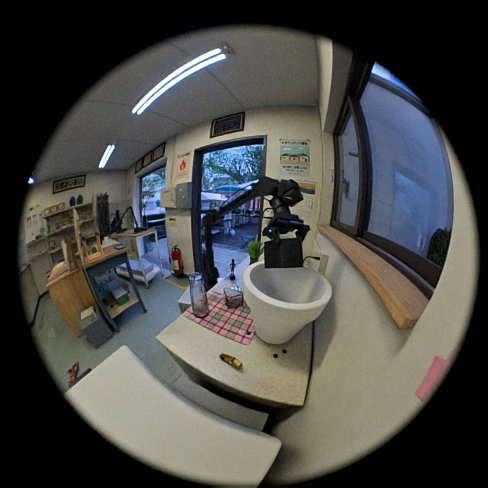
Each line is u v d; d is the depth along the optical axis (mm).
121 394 69
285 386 272
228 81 452
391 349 75
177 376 368
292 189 361
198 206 1746
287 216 381
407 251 166
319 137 836
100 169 1336
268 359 377
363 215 429
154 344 904
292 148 988
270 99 719
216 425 87
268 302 304
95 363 355
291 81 395
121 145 996
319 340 393
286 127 910
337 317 317
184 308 829
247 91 612
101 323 653
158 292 1673
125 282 1709
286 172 1104
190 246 1877
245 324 534
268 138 1026
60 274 368
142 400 84
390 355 71
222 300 676
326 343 321
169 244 2077
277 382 289
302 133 883
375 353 104
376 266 188
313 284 467
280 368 339
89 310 636
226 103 809
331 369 212
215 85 490
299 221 392
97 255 695
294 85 440
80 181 938
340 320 290
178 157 1471
